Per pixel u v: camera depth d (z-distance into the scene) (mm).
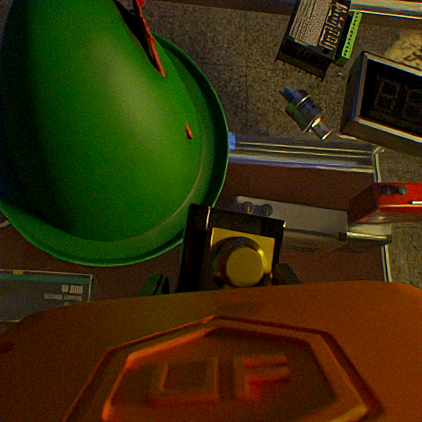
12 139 314
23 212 352
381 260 917
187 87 408
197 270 167
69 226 343
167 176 338
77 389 54
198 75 408
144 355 64
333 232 558
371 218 639
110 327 75
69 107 278
